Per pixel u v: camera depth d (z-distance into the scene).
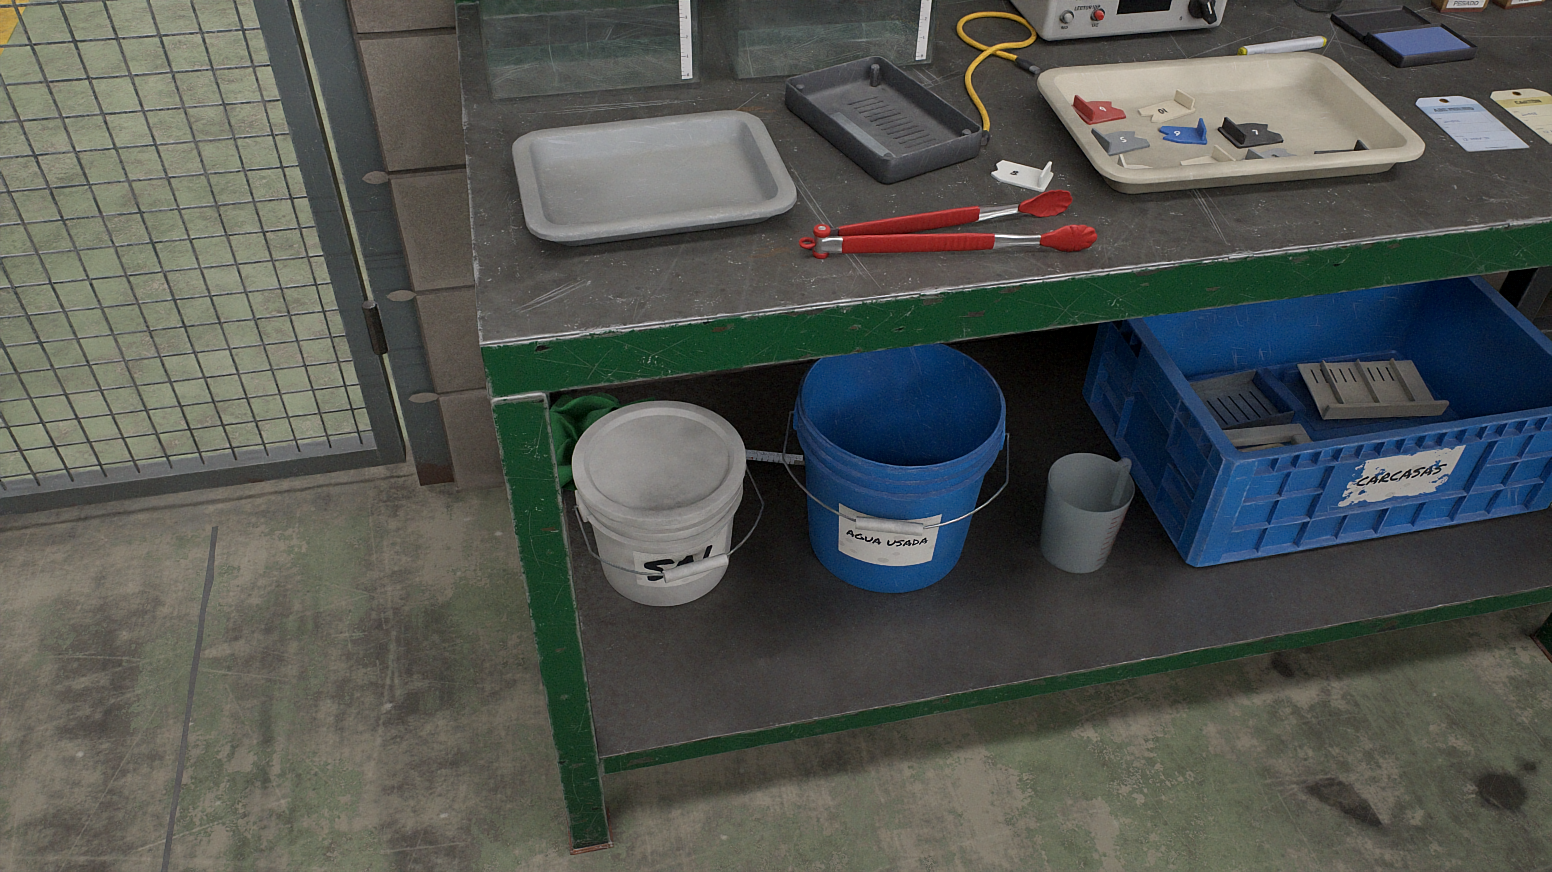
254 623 1.902
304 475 2.069
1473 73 1.480
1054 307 1.175
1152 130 1.349
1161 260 1.172
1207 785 1.736
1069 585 1.734
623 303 1.100
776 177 1.207
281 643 1.876
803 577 1.732
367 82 1.610
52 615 1.904
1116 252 1.180
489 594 1.956
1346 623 1.698
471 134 1.313
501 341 1.057
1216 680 1.869
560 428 1.882
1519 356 1.850
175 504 2.083
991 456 1.610
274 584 1.960
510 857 1.629
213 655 1.856
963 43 1.505
